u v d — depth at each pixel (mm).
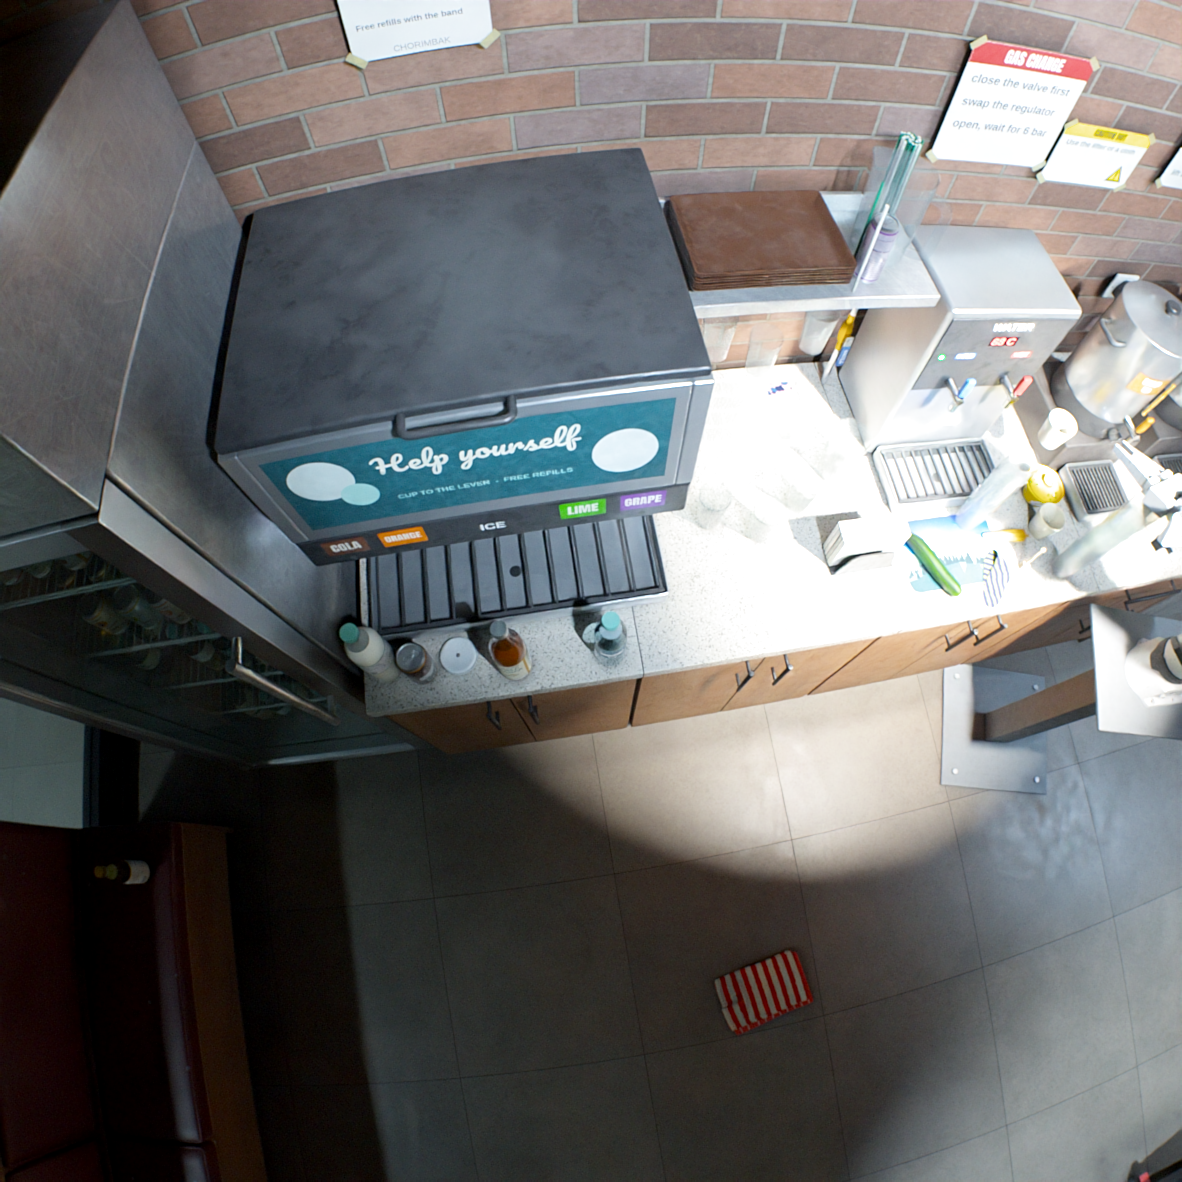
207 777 2212
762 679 1819
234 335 851
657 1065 1918
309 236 917
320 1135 1807
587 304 859
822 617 1477
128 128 663
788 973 1987
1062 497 1519
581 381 816
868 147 1109
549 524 1146
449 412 826
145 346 732
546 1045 1939
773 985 1984
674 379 836
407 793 2212
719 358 1691
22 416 506
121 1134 1412
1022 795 2199
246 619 971
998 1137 1786
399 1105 1857
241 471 837
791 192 1151
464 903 2093
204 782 2205
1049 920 2043
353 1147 1799
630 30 861
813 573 1512
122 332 680
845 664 1858
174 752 2239
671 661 1443
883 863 2132
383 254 898
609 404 857
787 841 2163
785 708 2316
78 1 605
